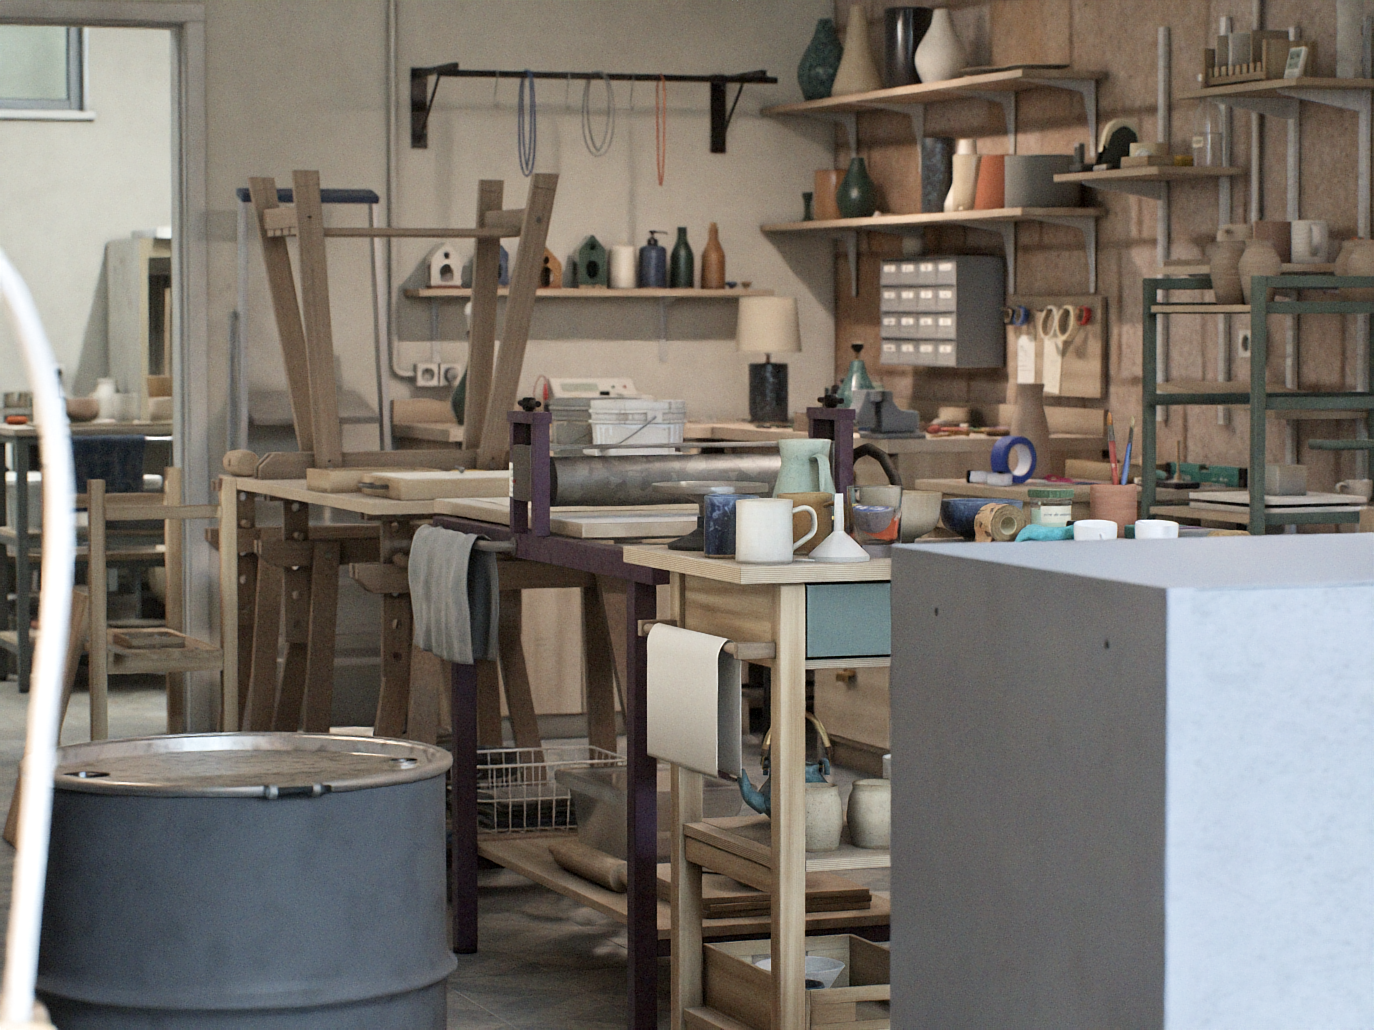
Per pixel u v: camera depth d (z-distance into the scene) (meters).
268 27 10.451
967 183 9.739
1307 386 8.447
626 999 6.357
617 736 10.342
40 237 14.043
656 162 10.891
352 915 3.728
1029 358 9.787
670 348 10.935
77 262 14.099
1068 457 9.354
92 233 14.114
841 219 10.727
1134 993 2.913
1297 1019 2.902
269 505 10.520
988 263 9.950
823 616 5.153
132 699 11.366
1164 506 7.813
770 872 5.212
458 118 10.666
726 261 10.986
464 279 10.696
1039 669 3.073
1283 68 8.185
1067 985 3.032
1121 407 9.333
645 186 10.882
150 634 8.127
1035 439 9.060
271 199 8.379
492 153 10.708
